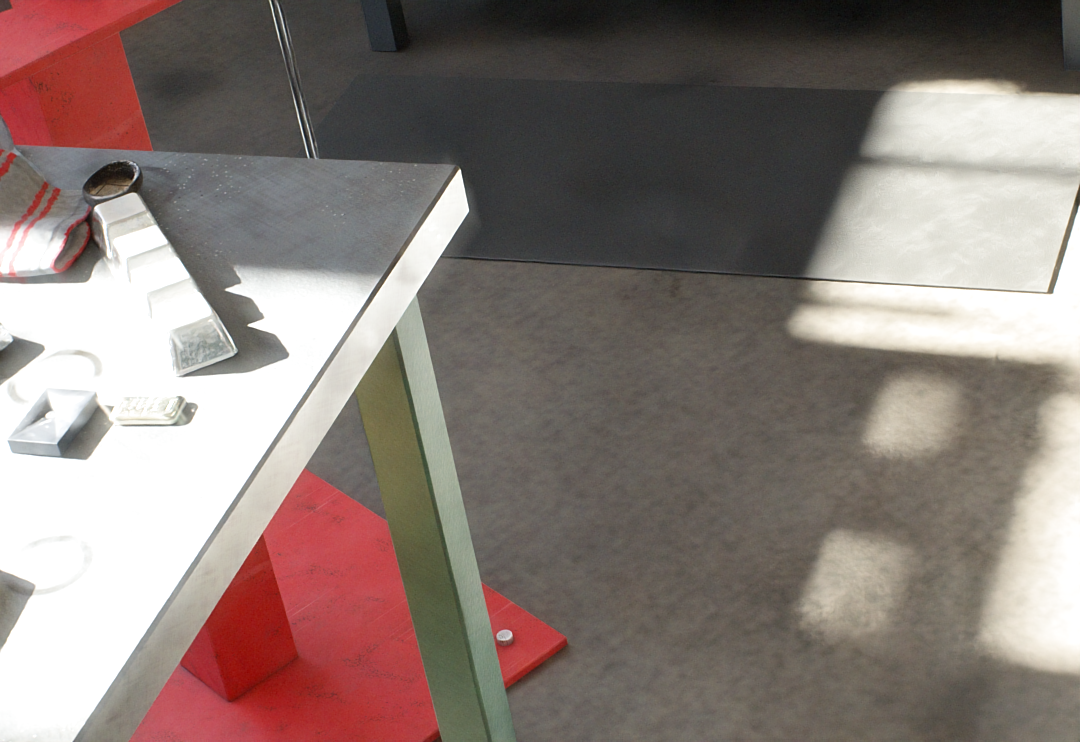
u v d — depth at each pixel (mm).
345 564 2926
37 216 1894
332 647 2806
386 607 2850
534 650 2750
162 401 1669
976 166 3448
